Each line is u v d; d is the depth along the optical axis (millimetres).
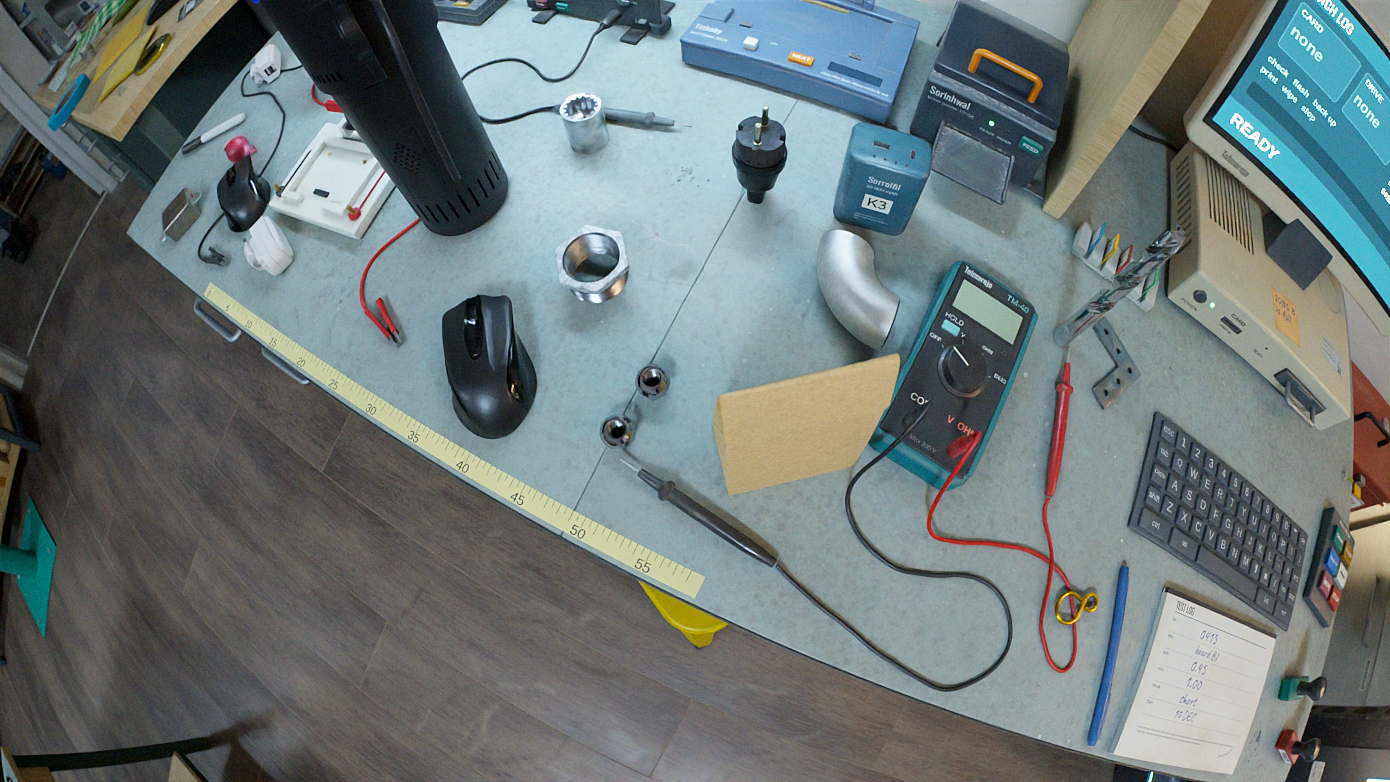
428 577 1161
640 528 404
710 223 469
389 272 475
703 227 468
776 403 291
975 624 371
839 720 1042
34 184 1888
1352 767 272
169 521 1216
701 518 394
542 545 1173
